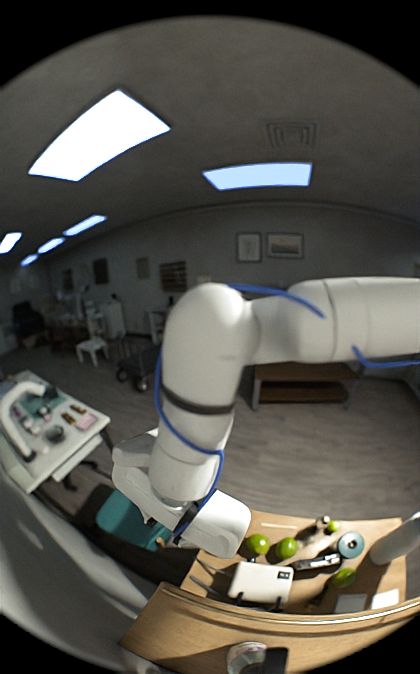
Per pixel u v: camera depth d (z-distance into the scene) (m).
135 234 3.554
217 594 0.221
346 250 2.344
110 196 1.947
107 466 1.363
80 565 0.219
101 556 0.481
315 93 0.347
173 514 0.178
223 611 0.077
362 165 0.957
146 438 0.220
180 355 0.141
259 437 1.703
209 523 0.148
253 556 0.324
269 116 0.676
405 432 1.349
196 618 0.074
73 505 0.950
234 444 1.645
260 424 1.865
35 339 4.293
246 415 2.008
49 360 3.427
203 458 0.158
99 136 0.711
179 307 0.139
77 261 4.486
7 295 3.991
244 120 0.757
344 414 1.834
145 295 4.037
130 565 0.637
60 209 1.834
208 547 0.155
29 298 4.804
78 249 4.315
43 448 0.648
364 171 1.041
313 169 1.332
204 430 0.153
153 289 3.906
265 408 2.094
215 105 0.606
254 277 3.095
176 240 3.315
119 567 0.482
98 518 0.626
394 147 0.504
